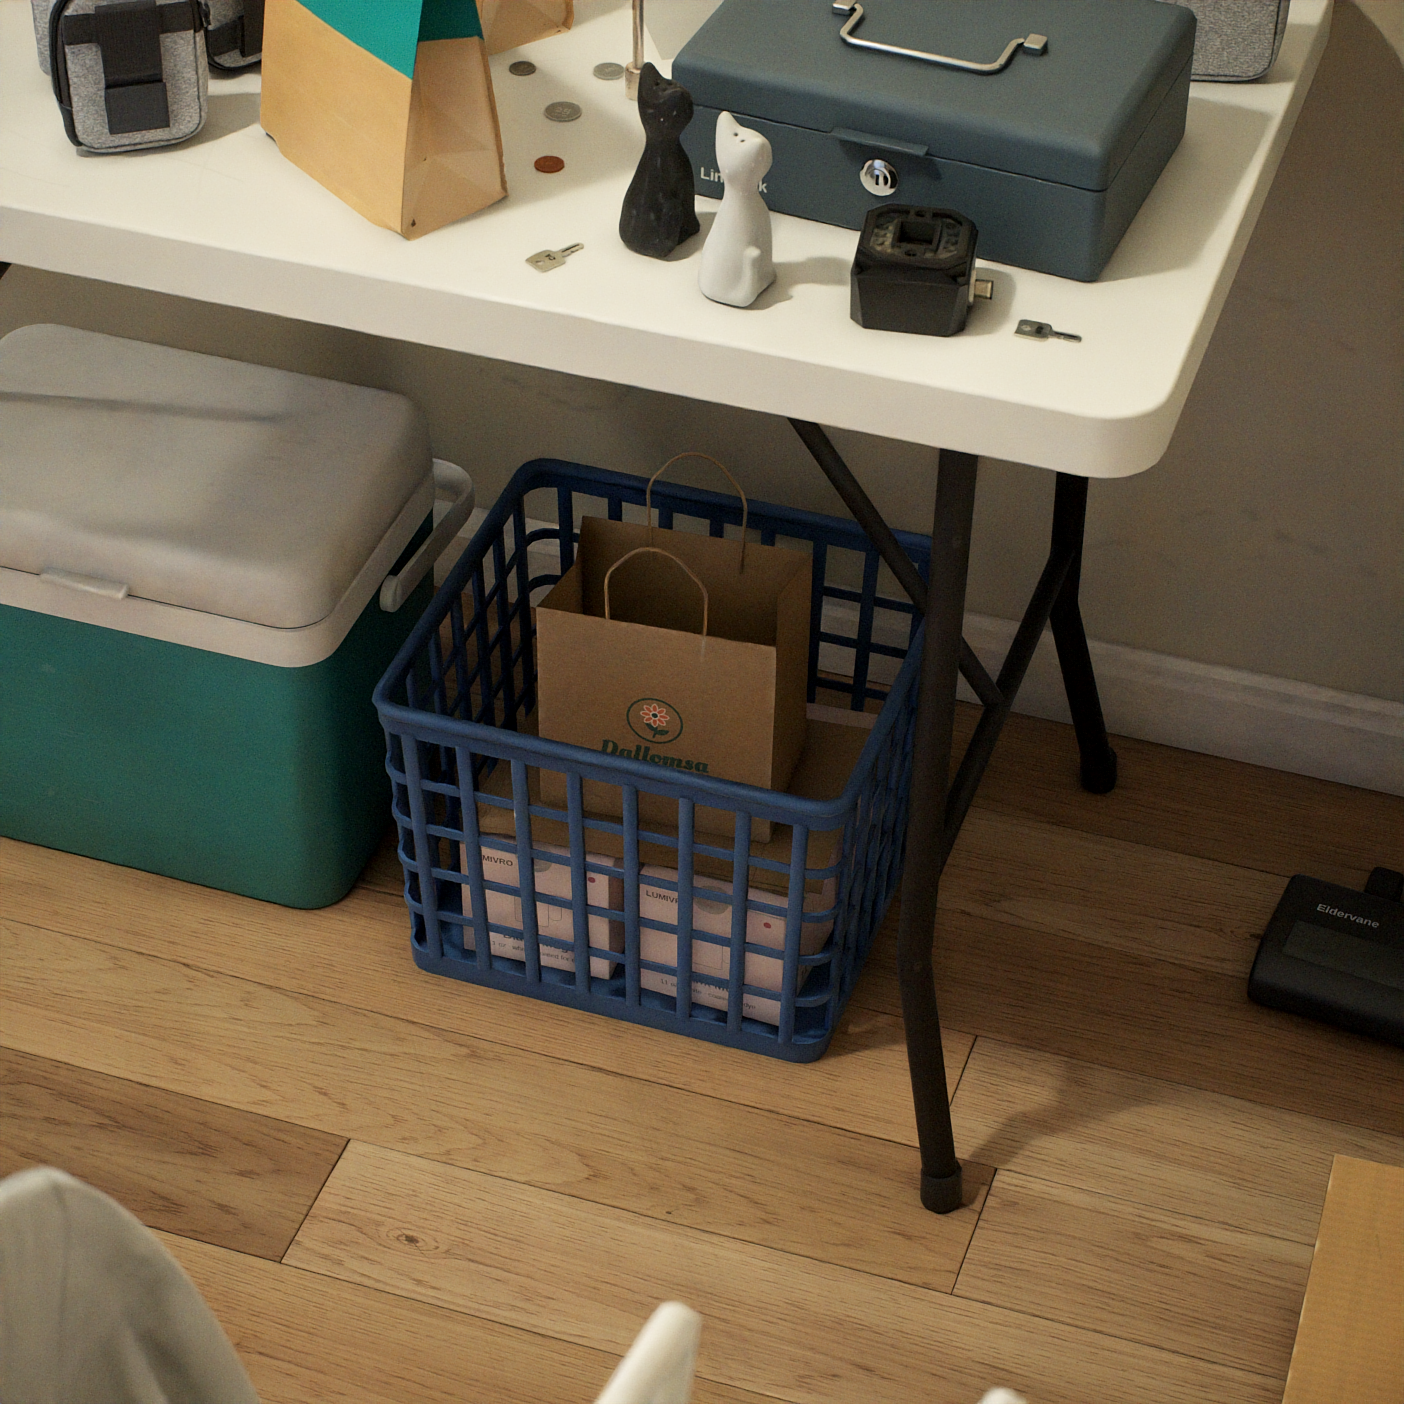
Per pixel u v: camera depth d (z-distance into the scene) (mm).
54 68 2099
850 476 2399
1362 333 2574
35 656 2602
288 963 2642
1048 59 2061
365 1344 2349
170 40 2100
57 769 2675
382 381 2912
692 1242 2425
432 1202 2452
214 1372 862
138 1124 2507
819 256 2059
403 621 2677
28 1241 741
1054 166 1998
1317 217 2526
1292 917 2621
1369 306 2558
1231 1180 2478
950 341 1988
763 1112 2525
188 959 2644
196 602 2509
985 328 2000
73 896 2697
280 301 2073
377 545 2576
